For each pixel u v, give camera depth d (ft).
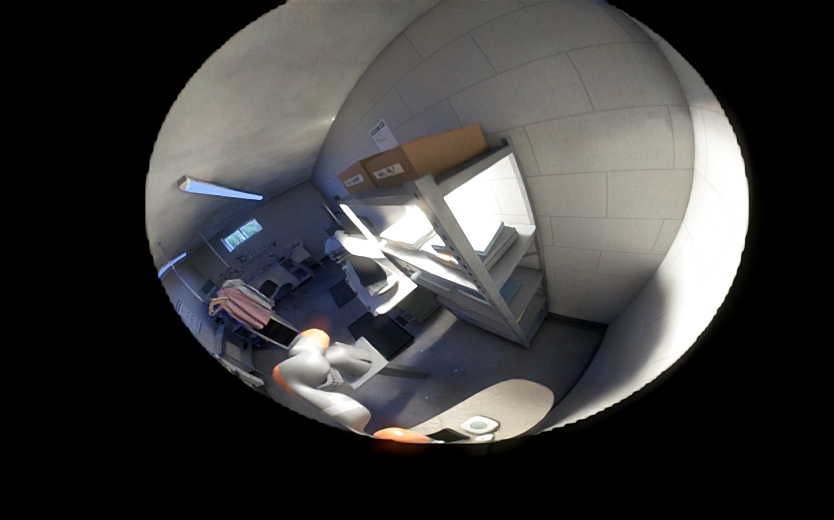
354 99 2.586
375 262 5.203
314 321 6.165
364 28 0.915
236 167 2.513
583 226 1.749
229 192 2.963
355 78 2.084
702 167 0.458
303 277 10.704
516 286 2.556
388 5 0.602
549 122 1.298
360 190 2.315
